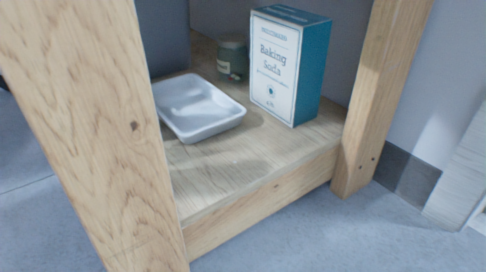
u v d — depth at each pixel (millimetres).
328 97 684
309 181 560
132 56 221
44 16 179
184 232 422
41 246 534
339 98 658
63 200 620
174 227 344
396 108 553
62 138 221
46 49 188
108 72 216
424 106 509
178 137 538
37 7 175
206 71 780
